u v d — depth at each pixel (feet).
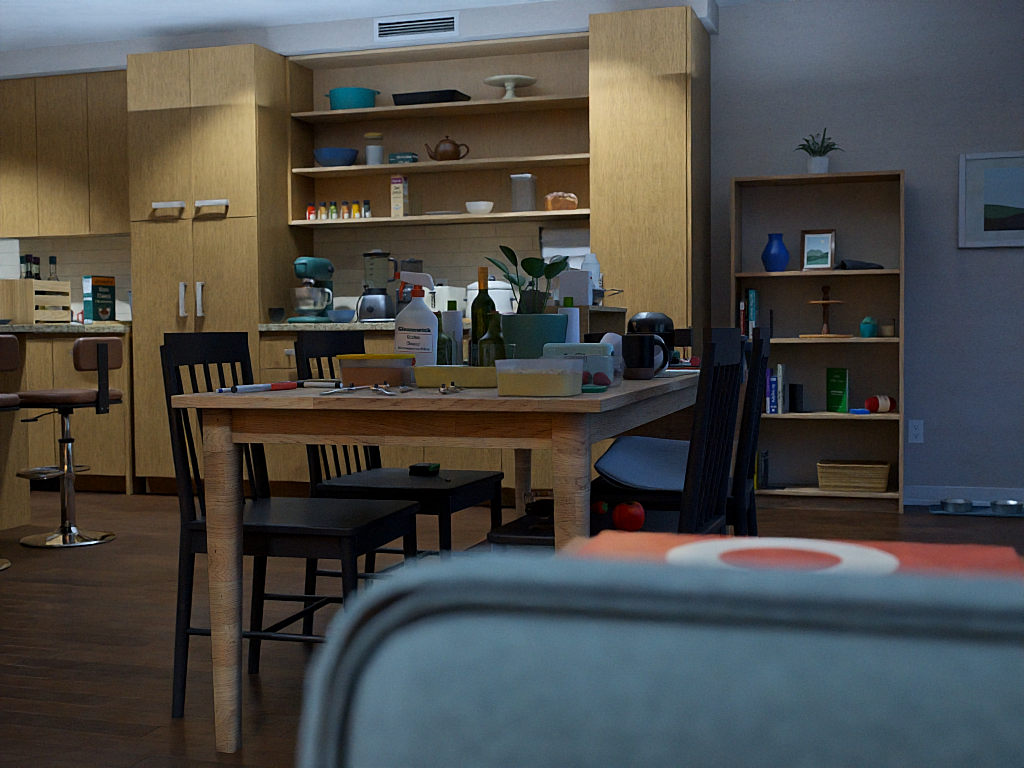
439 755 1.194
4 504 18.068
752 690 1.123
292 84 21.810
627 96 18.787
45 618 12.428
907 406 19.783
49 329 17.517
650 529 8.487
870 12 19.694
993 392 19.389
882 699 1.086
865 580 1.183
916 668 1.108
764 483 19.562
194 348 9.514
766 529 17.480
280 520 9.038
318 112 21.605
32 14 20.503
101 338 16.867
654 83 18.655
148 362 21.505
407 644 1.283
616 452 10.927
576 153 21.171
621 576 1.243
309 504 9.856
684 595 1.224
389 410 7.972
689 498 7.949
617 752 1.123
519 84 21.043
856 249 19.797
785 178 19.174
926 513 18.831
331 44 21.120
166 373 9.074
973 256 19.391
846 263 19.151
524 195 21.480
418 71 21.967
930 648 1.133
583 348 9.399
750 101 20.314
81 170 23.046
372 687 1.275
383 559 15.457
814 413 19.418
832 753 1.065
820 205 19.935
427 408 7.681
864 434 19.883
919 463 19.766
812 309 20.043
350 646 1.335
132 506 20.356
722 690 1.130
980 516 18.489
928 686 1.089
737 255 19.810
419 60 21.813
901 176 18.662
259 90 20.814
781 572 1.212
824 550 3.020
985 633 1.133
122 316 24.048
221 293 21.017
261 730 8.883
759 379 10.221
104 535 17.078
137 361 21.570
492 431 7.768
